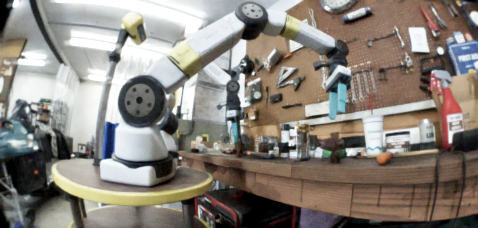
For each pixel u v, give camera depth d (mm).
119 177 263
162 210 634
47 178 757
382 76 788
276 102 1502
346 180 313
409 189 208
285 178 477
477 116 167
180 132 1722
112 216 426
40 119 1795
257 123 1676
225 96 2179
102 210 436
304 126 641
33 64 1277
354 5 911
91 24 1430
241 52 2145
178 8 1701
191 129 1787
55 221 539
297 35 493
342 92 447
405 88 665
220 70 789
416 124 602
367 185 289
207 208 1108
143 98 310
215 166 828
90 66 2622
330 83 512
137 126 310
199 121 1885
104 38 1881
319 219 1007
